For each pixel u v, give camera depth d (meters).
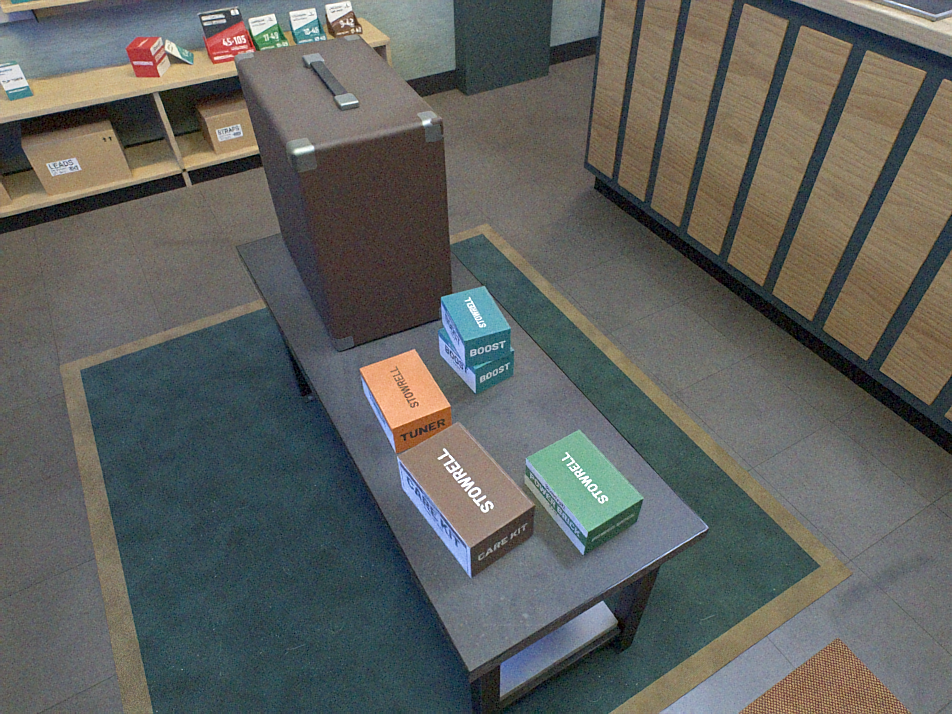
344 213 1.138
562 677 1.376
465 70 3.278
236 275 2.333
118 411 1.887
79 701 1.351
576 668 1.389
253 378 1.977
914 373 1.720
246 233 2.514
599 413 1.227
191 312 2.194
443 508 0.981
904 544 1.595
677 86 2.063
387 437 1.185
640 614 1.300
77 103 2.355
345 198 1.120
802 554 1.571
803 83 1.693
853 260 1.762
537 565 1.013
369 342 1.362
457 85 3.408
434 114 1.116
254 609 1.479
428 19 3.132
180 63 2.598
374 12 2.985
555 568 1.010
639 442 1.806
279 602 1.490
